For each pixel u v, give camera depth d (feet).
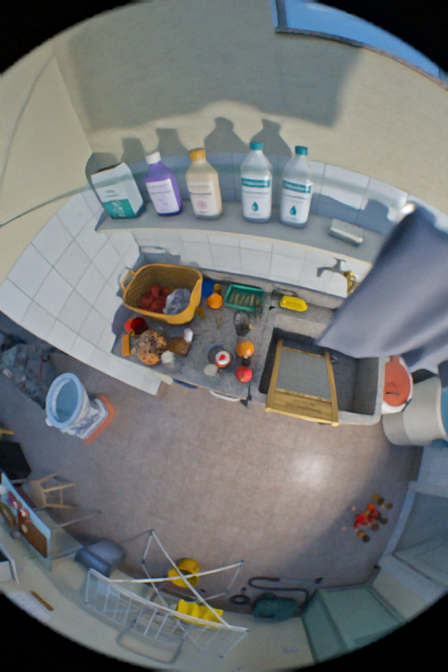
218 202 1.951
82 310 2.681
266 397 2.923
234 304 3.580
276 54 0.561
